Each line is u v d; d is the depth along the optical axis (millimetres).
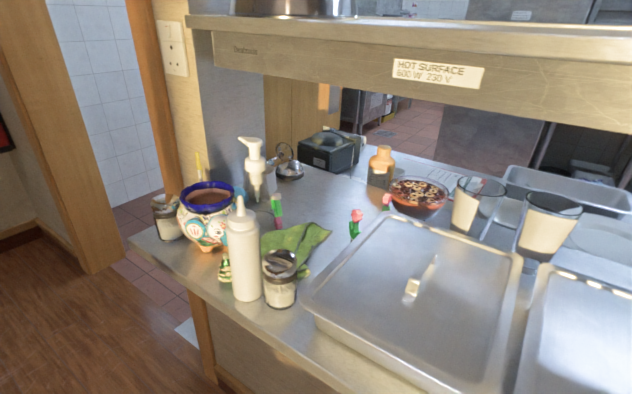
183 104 801
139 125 2604
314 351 485
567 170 3037
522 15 2255
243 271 527
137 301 1813
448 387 376
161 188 2940
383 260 573
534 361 406
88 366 1480
